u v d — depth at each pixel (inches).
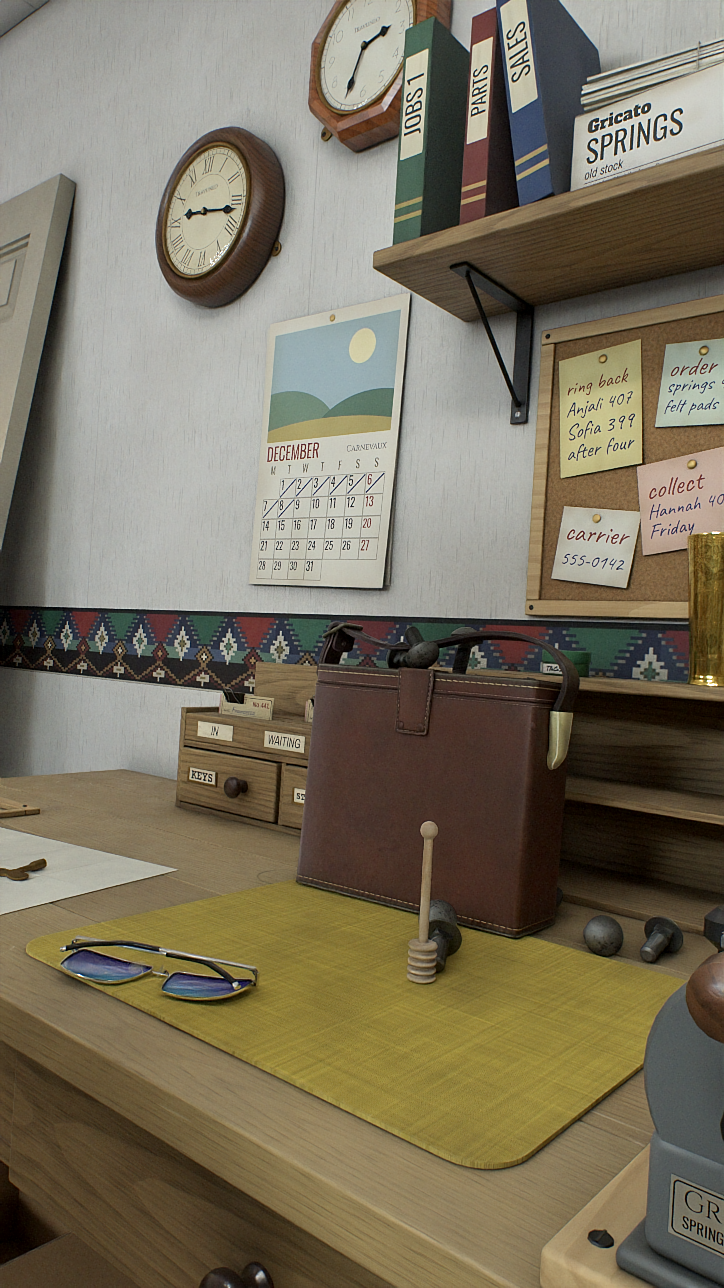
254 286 55.87
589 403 40.73
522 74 35.64
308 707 48.09
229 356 57.10
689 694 31.31
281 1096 18.17
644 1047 21.28
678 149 32.09
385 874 31.67
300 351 52.83
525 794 29.00
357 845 32.44
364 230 50.29
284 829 43.77
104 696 64.22
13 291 69.96
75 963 24.08
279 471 53.49
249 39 57.03
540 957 27.27
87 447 66.78
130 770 61.28
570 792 34.27
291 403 53.12
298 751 43.34
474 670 37.07
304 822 33.88
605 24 41.46
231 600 56.10
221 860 37.49
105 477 65.18
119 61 66.01
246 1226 17.67
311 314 52.65
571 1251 12.98
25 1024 21.59
